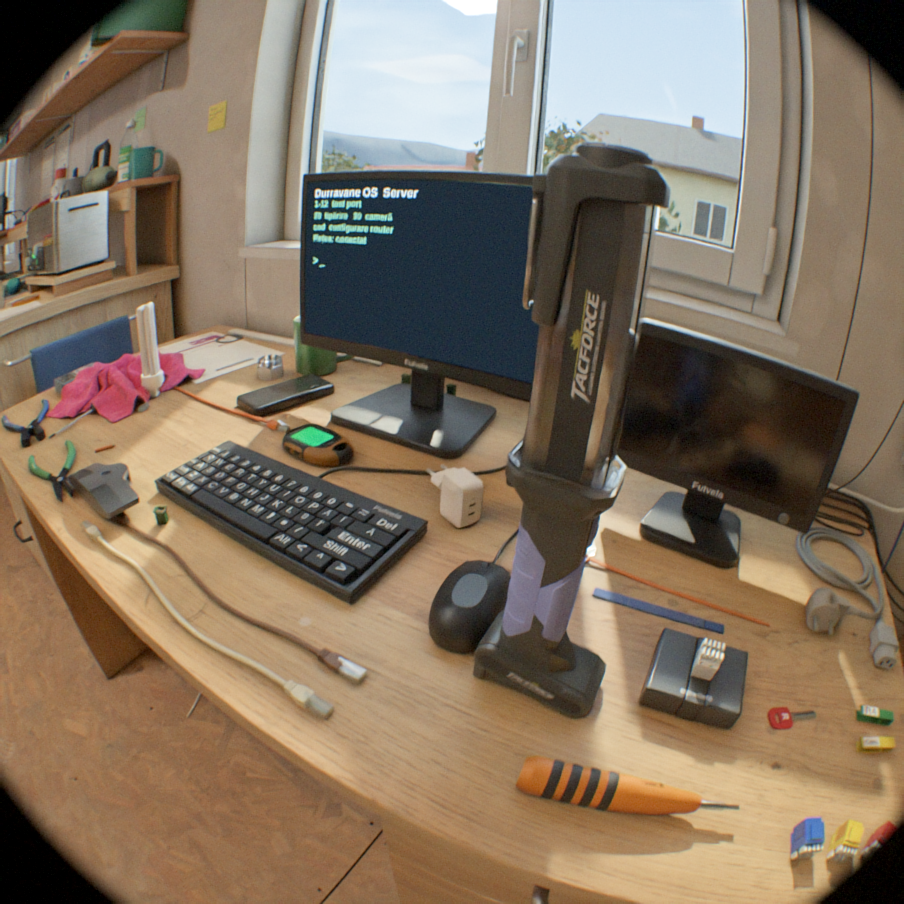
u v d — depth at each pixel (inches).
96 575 15.49
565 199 8.10
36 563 51.10
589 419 9.81
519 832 9.79
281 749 11.65
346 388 32.78
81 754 30.81
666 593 17.87
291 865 27.98
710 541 20.07
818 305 23.36
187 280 46.93
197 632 14.08
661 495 24.04
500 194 21.56
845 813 8.59
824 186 20.20
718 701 12.29
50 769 27.72
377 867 29.20
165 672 42.64
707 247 28.71
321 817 32.65
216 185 40.08
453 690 13.77
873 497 25.33
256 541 17.78
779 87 21.09
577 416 9.90
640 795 9.78
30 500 18.57
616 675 14.46
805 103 20.53
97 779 29.24
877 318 21.57
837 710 12.20
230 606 15.35
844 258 21.37
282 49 33.92
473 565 16.99
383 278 26.23
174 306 49.63
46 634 41.77
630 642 15.70
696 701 12.37
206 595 15.84
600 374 9.35
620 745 12.14
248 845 28.70
